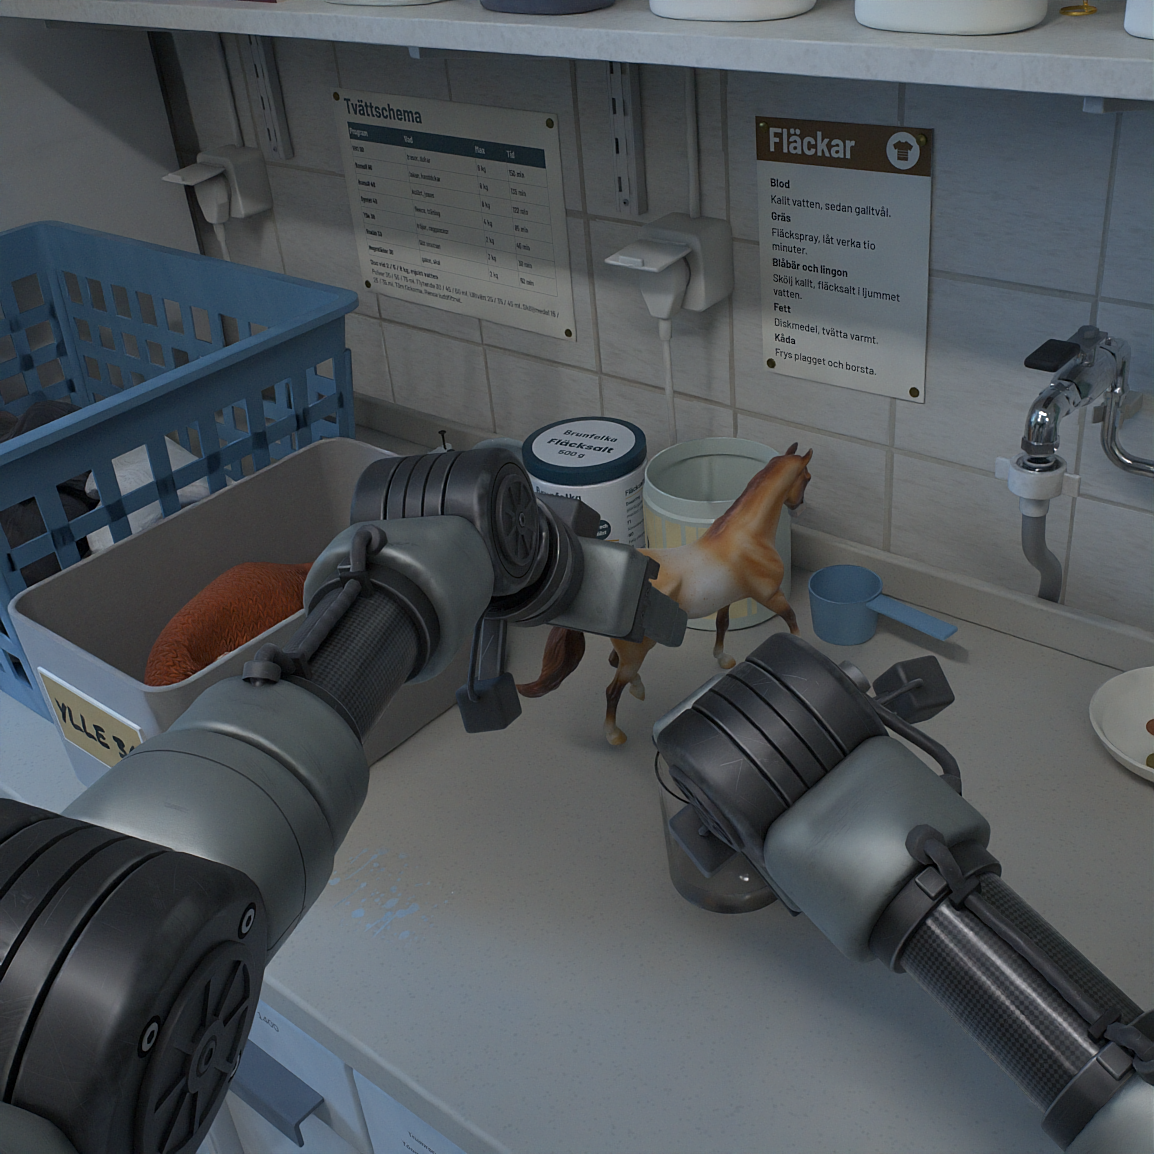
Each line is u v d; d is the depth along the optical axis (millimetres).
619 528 1109
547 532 659
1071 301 938
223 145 1492
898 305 1025
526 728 974
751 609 1046
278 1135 1000
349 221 1410
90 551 1224
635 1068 716
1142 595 1005
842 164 1002
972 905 456
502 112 1198
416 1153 816
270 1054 911
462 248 1312
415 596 549
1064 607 983
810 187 1029
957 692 965
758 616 1052
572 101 1145
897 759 495
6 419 1221
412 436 1395
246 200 1453
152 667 945
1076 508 1008
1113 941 760
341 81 1321
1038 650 999
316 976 790
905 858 463
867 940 480
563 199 1198
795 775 503
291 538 1071
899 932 466
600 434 1130
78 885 345
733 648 1036
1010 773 887
